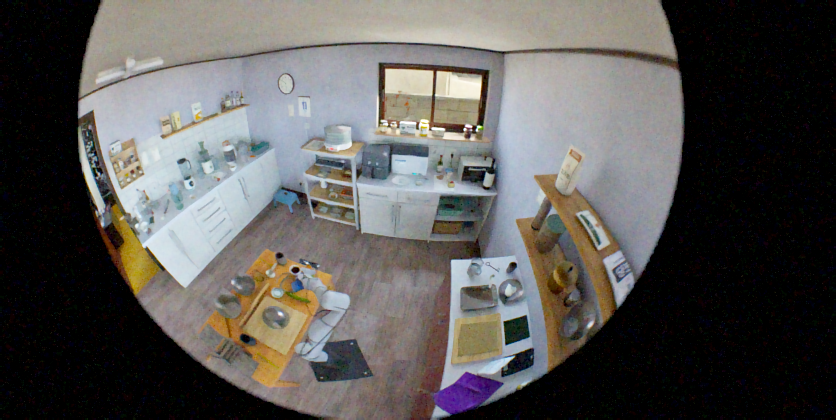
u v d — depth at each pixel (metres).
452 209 2.187
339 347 0.805
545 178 0.767
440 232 2.189
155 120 1.151
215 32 0.632
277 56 2.422
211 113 2.094
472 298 0.786
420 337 0.932
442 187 1.975
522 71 1.428
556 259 0.519
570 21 0.344
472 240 2.099
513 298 0.675
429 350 0.698
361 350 0.801
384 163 2.062
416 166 2.182
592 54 0.520
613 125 0.399
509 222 1.342
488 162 1.989
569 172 0.586
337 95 2.388
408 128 2.215
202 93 1.902
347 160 2.603
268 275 1.036
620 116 0.352
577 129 0.690
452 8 0.578
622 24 0.149
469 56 1.957
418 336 0.946
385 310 1.273
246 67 2.587
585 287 0.230
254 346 0.371
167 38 0.408
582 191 0.563
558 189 0.644
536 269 0.523
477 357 0.332
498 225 1.552
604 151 0.449
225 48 1.244
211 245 1.383
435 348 0.627
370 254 2.018
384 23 0.961
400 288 1.541
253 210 2.274
